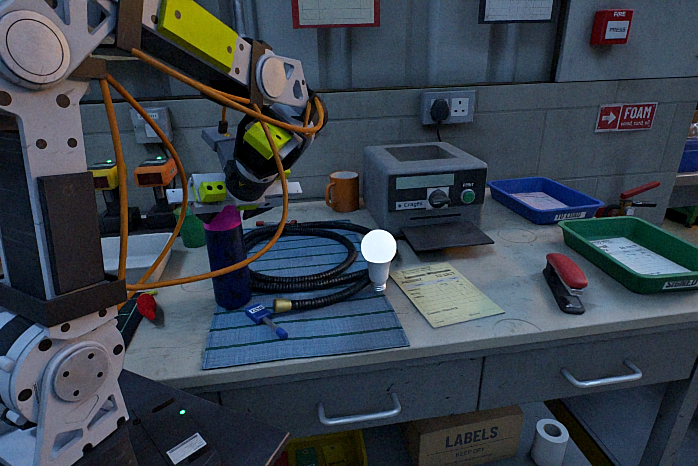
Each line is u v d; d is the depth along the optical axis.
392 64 1.207
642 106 1.308
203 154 1.166
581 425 1.256
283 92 0.479
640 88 1.288
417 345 0.628
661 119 1.341
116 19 0.296
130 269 0.780
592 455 1.239
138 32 0.309
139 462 0.402
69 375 0.308
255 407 0.650
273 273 0.841
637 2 1.186
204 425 0.452
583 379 0.740
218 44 0.387
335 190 1.132
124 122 1.103
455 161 0.946
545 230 1.001
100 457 0.337
